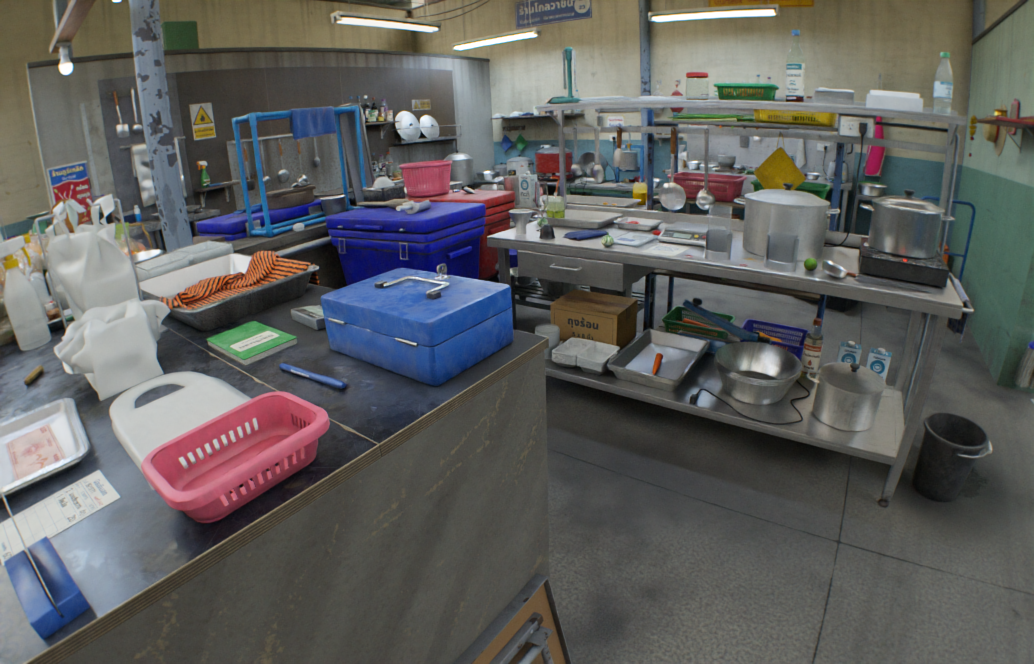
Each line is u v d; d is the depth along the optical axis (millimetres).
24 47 3192
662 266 1777
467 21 6328
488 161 6801
